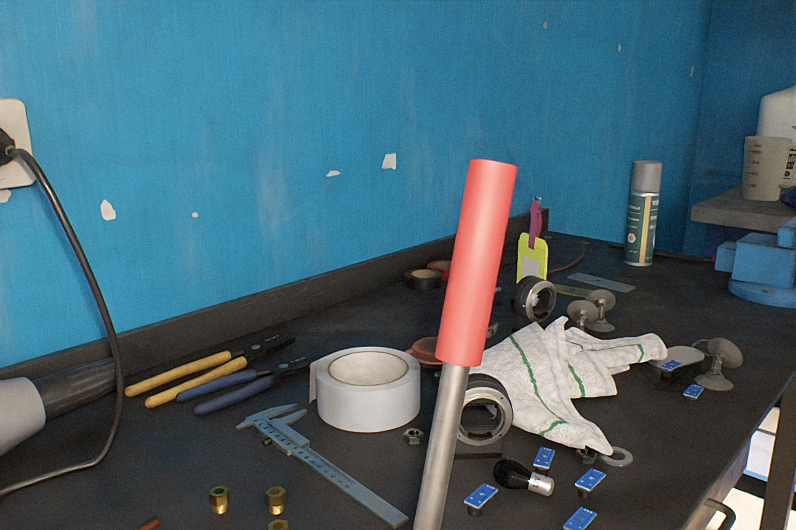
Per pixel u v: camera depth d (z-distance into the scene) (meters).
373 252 1.100
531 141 1.409
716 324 0.931
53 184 0.702
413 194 1.149
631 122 1.772
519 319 0.892
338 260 1.042
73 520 0.529
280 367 0.772
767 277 1.027
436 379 0.759
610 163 1.721
